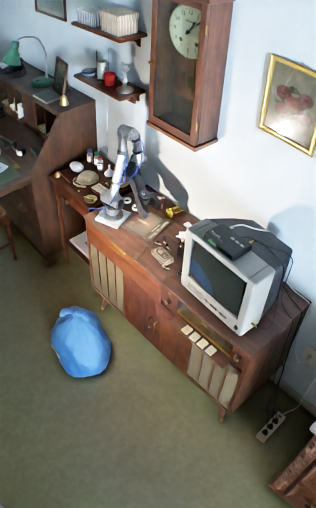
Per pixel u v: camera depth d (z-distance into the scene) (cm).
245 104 177.2
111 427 229.3
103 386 246.7
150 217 233.9
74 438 223.1
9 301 284.9
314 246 185.6
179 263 212.6
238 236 171.8
